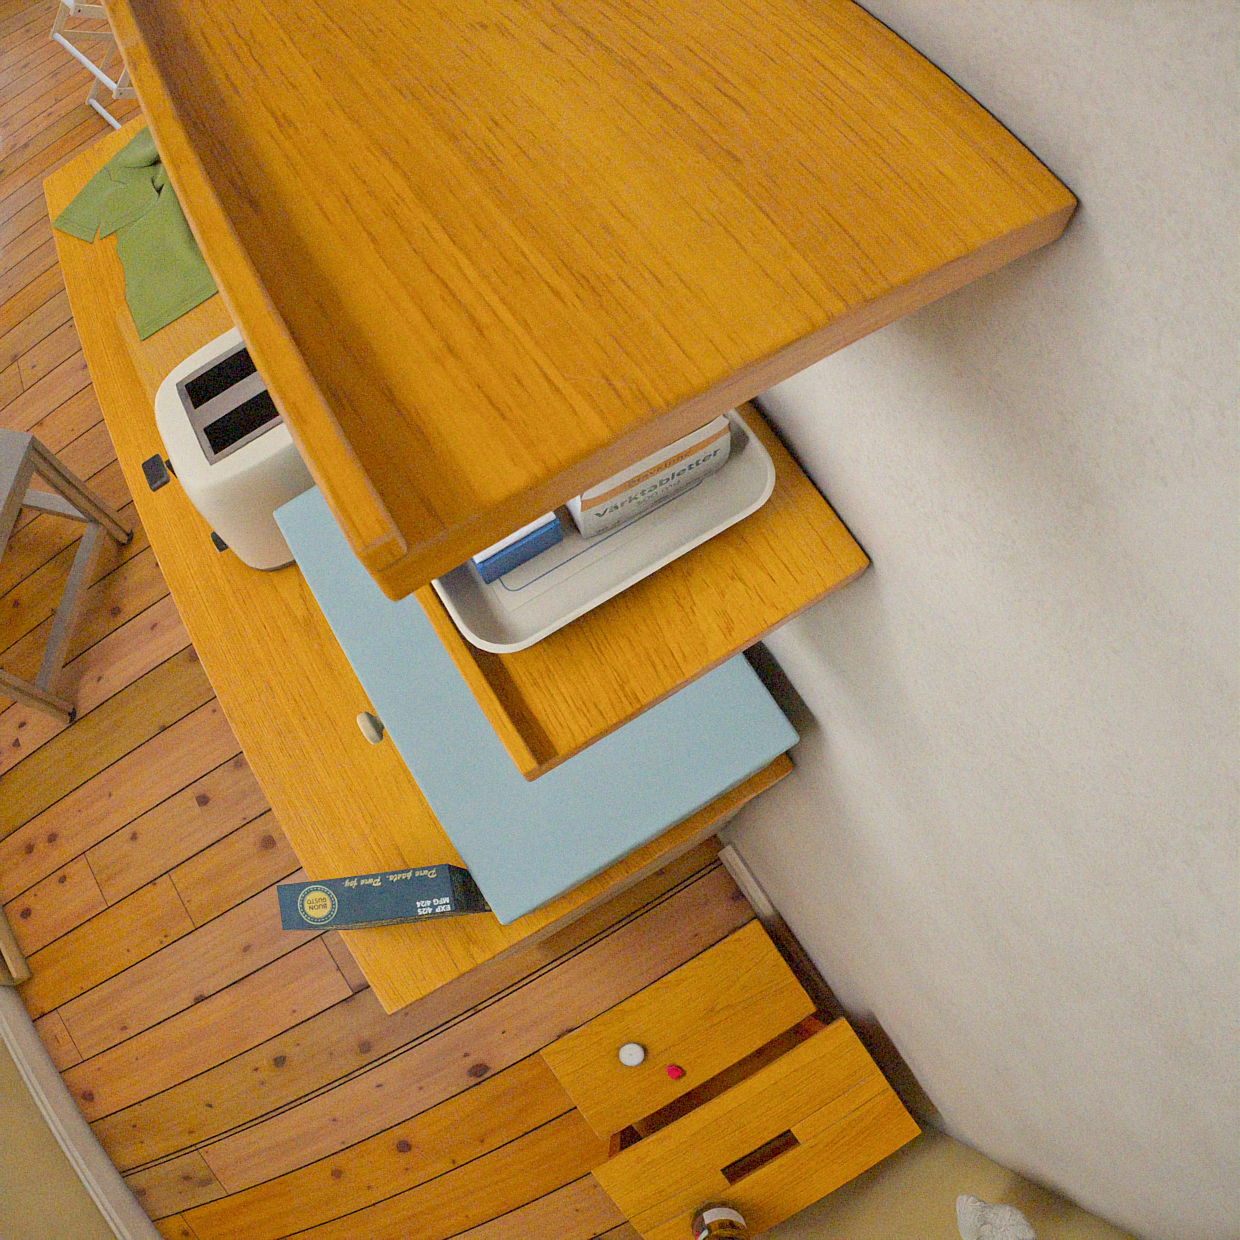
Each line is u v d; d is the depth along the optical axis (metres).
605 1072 1.404
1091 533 0.319
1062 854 0.471
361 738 0.912
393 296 0.216
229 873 1.720
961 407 0.354
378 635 0.760
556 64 0.241
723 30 0.246
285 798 0.895
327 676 0.930
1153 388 0.249
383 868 0.876
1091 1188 0.691
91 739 1.795
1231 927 0.332
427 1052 1.626
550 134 0.232
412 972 0.847
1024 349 0.298
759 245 0.220
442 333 0.213
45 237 2.212
